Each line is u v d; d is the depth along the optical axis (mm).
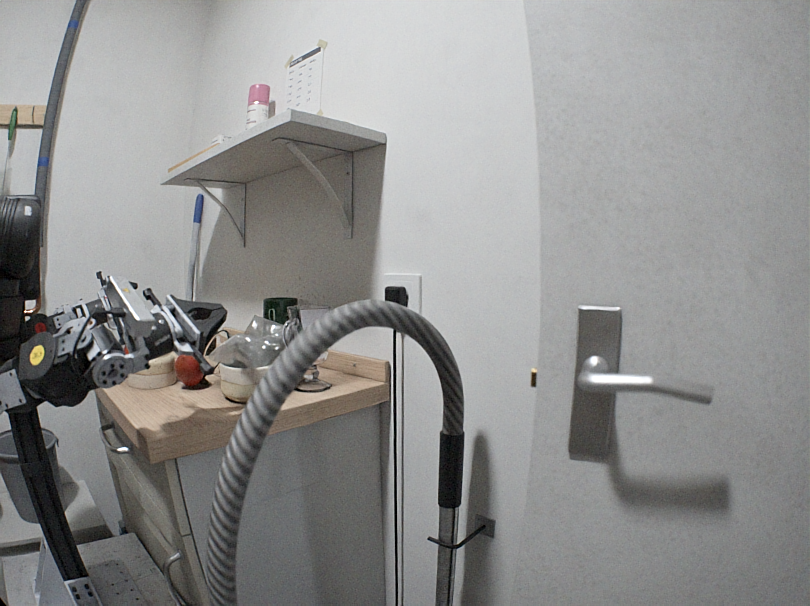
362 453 839
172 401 658
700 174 337
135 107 1266
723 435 332
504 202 676
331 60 922
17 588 474
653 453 374
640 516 379
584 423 411
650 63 349
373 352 876
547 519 439
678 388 308
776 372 302
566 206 416
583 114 396
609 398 396
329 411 735
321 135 752
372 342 876
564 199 416
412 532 839
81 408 1178
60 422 1111
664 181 358
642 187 371
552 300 430
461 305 739
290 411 674
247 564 632
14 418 489
